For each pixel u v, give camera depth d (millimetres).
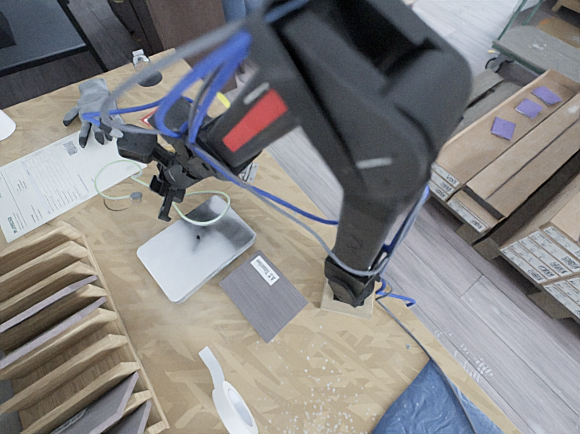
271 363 439
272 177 611
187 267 484
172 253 495
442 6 2641
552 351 1229
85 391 365
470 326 1269
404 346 456
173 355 441
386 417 408
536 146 1383
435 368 440
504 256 1317
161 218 434
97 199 573
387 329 468
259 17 117
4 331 390
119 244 527
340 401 418
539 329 1271
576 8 2534
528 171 1305
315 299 489
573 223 1044
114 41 2232
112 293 484
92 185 588
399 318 477
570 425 1102
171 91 176
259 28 121
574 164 1561
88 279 452
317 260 523
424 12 2580
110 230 540
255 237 523
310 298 489
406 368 441
